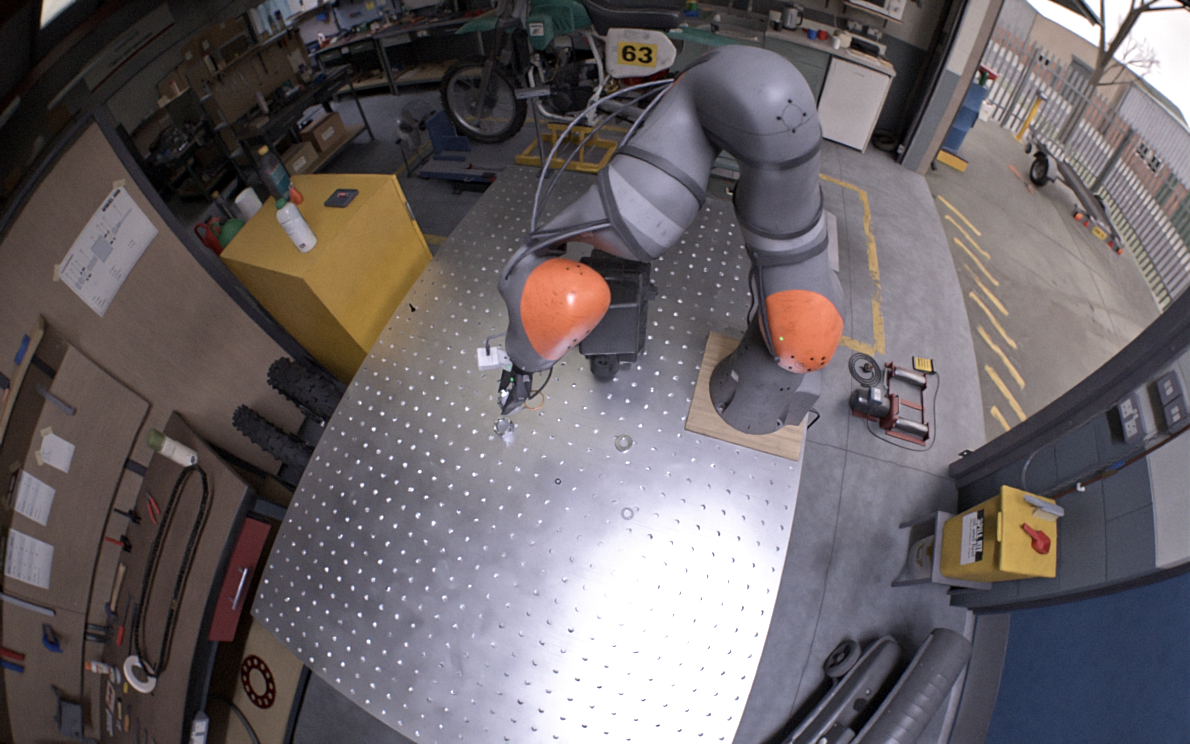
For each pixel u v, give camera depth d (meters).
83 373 0.510
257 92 2.014
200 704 0.553
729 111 0.380
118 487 0.680
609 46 1.697
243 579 0.781
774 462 0.972
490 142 2.565
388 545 0.876
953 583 1.147
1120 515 0.578
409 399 1.058
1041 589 0.836
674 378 1.094
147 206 0.652
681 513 0.913
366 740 1.101
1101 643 0.511
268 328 1.377
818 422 1.821
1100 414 0.718
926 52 2.278
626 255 0.512
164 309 0.841
